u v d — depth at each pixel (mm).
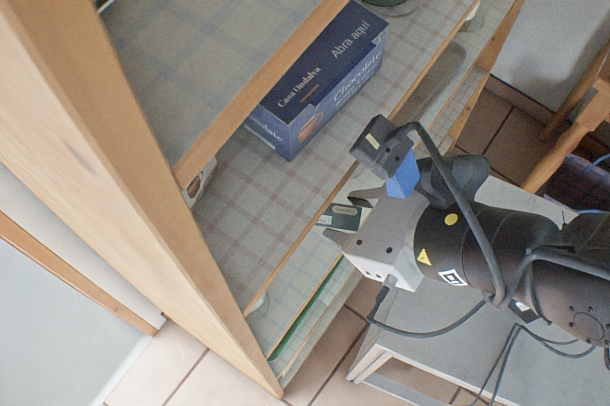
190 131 244
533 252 378
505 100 2009
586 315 345
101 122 166
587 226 701
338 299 1633
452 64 1028
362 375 1392
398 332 484
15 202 790
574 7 1501
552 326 972
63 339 1670
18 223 822
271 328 847
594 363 946
